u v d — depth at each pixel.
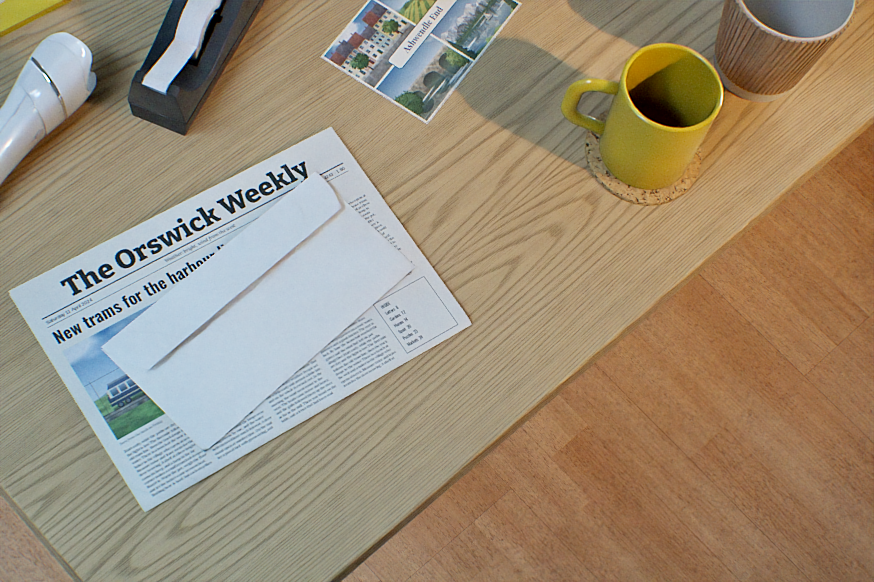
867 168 2.351
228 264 1.329
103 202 1.355
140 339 1.293
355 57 1.441
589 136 1.431
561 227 1.396
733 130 1.456
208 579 1.236
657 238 1.402
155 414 1.279
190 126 1.391
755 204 1.428
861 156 2.358
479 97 1.440
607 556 2.066
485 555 2.048
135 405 1.280
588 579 2.051
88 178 1.363
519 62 1.460
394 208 1.384
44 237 1.336
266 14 1.449
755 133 1.458
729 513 2.109
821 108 1.477
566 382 1.347
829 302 2.254
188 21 1.366
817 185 2.329
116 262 1.328
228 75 1.419
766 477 2.136
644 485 2.111
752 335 2.219
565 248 1.388
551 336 1.352
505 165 1.414
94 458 1.264
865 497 2.140
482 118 1.431
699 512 2.105
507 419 1.318
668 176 1.395
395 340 1.328
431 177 1.401
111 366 1.291
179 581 1.233
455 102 1.435
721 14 1.507
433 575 2.030
